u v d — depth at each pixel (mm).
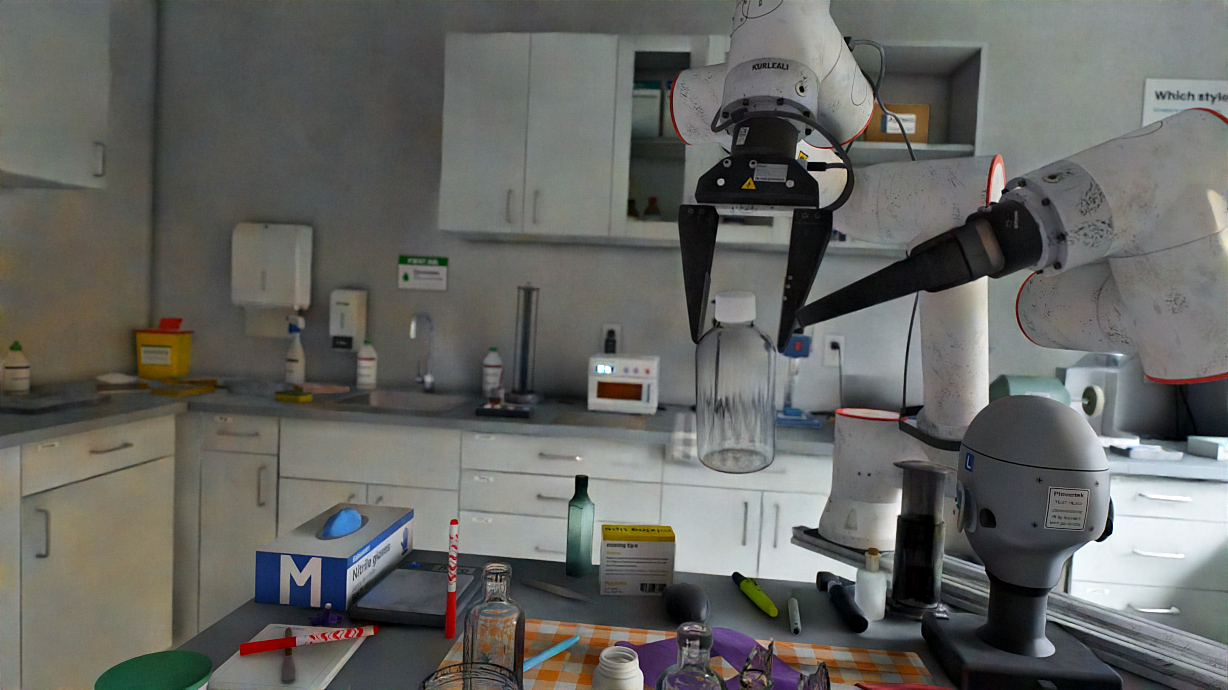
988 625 861
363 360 2803
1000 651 825
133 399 2301
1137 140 517
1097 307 590
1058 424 779
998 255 512
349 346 2829
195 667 681
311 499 2334
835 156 937
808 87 579
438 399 2730
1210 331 515
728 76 603
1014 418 805
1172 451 2140
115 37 2745
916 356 2710
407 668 805
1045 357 2664
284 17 2898
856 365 2734
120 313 2847
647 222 2465
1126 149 514
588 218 2485
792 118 552
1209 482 2058
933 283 491
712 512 2206
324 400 2481
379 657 826
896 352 2717
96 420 1955
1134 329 557
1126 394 2641
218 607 2384
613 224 2477
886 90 2666
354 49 2875
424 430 2286
